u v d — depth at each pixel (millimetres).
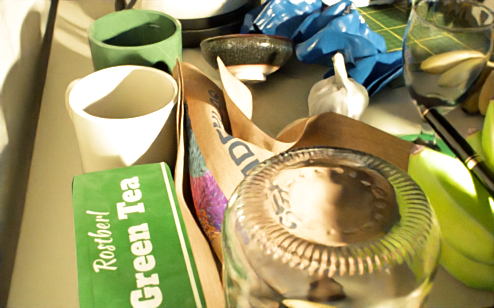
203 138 441
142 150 455
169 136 466
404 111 622
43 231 482
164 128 457
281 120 608
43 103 631
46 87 657
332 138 492
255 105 630
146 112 522
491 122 387
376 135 485
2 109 520
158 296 330
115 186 404
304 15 681
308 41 633
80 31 765
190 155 452
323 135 493
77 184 406
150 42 606
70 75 678
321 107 570
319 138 492
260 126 599
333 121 491
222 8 726
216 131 435
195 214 463
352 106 566
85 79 485
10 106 551
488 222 384
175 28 571
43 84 735
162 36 597
